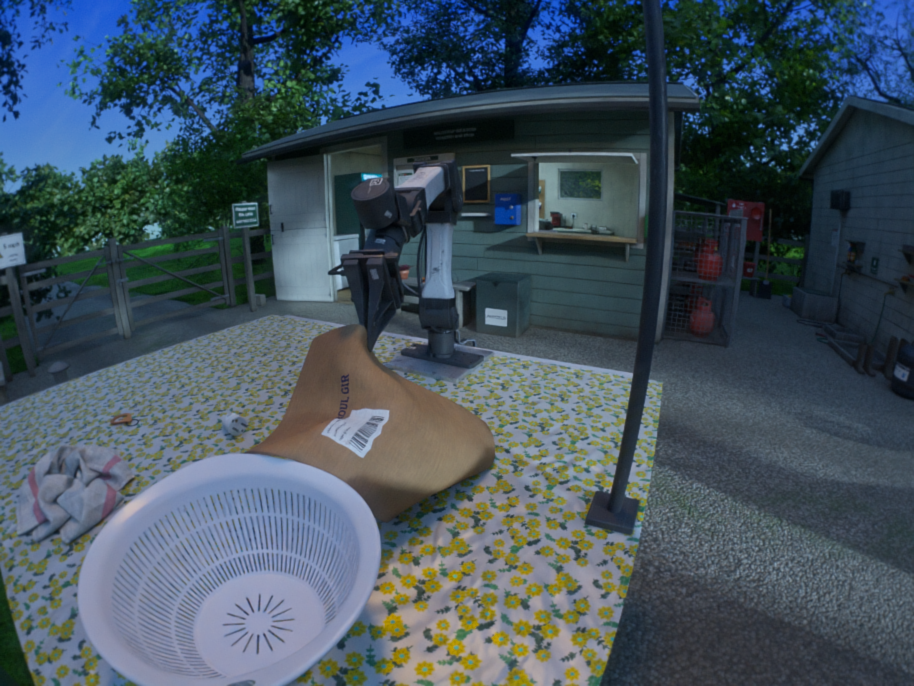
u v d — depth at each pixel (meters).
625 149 3.236
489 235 4.092
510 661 0.279
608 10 7.454
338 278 6.031
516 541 0.428
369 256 0.517
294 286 5.427
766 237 5.922
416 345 1.035
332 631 0.204
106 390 0.769
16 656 0.533
